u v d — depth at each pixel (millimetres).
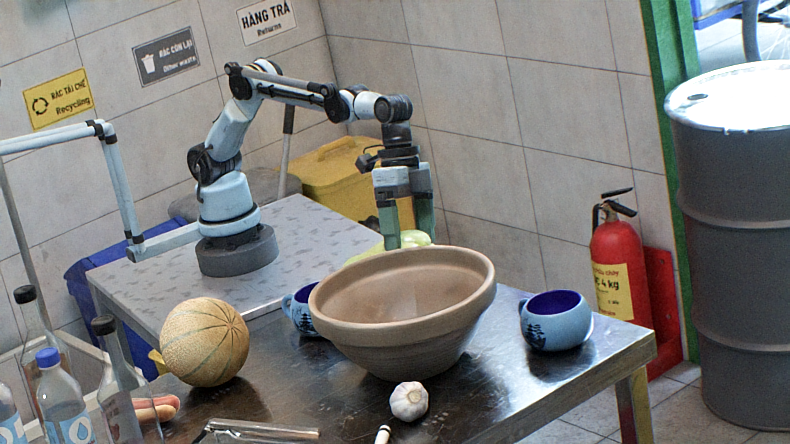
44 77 4155
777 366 3314
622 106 3629
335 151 4478
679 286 3717
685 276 3677
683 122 3219
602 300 3734
